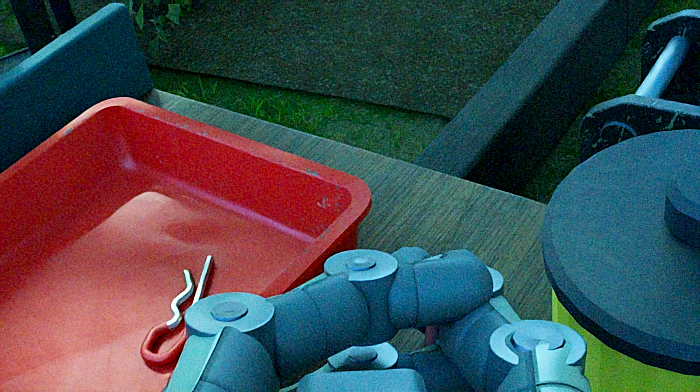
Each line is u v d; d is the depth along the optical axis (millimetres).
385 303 179
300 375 376
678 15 1133
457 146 1555
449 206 447
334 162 494
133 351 400
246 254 441
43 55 518
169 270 441
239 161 448
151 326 412
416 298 180
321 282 173
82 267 455
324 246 373
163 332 403
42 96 520
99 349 405
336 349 173
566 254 244
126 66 571
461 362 180
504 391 154
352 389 90
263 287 420
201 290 419
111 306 427
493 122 1593
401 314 180
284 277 362
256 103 2126
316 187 417
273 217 452
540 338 167
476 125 1595
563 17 1854
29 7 1547
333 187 408
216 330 155
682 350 211
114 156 514
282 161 427
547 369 156
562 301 240
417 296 180
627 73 1983
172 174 498
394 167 481
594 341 236
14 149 513
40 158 475
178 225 469
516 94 1652
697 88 1182
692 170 238
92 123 498
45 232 483
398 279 180
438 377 188
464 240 426
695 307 219
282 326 162
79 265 457
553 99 1749
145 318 417
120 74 568
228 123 546
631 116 999
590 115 1036
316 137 517
